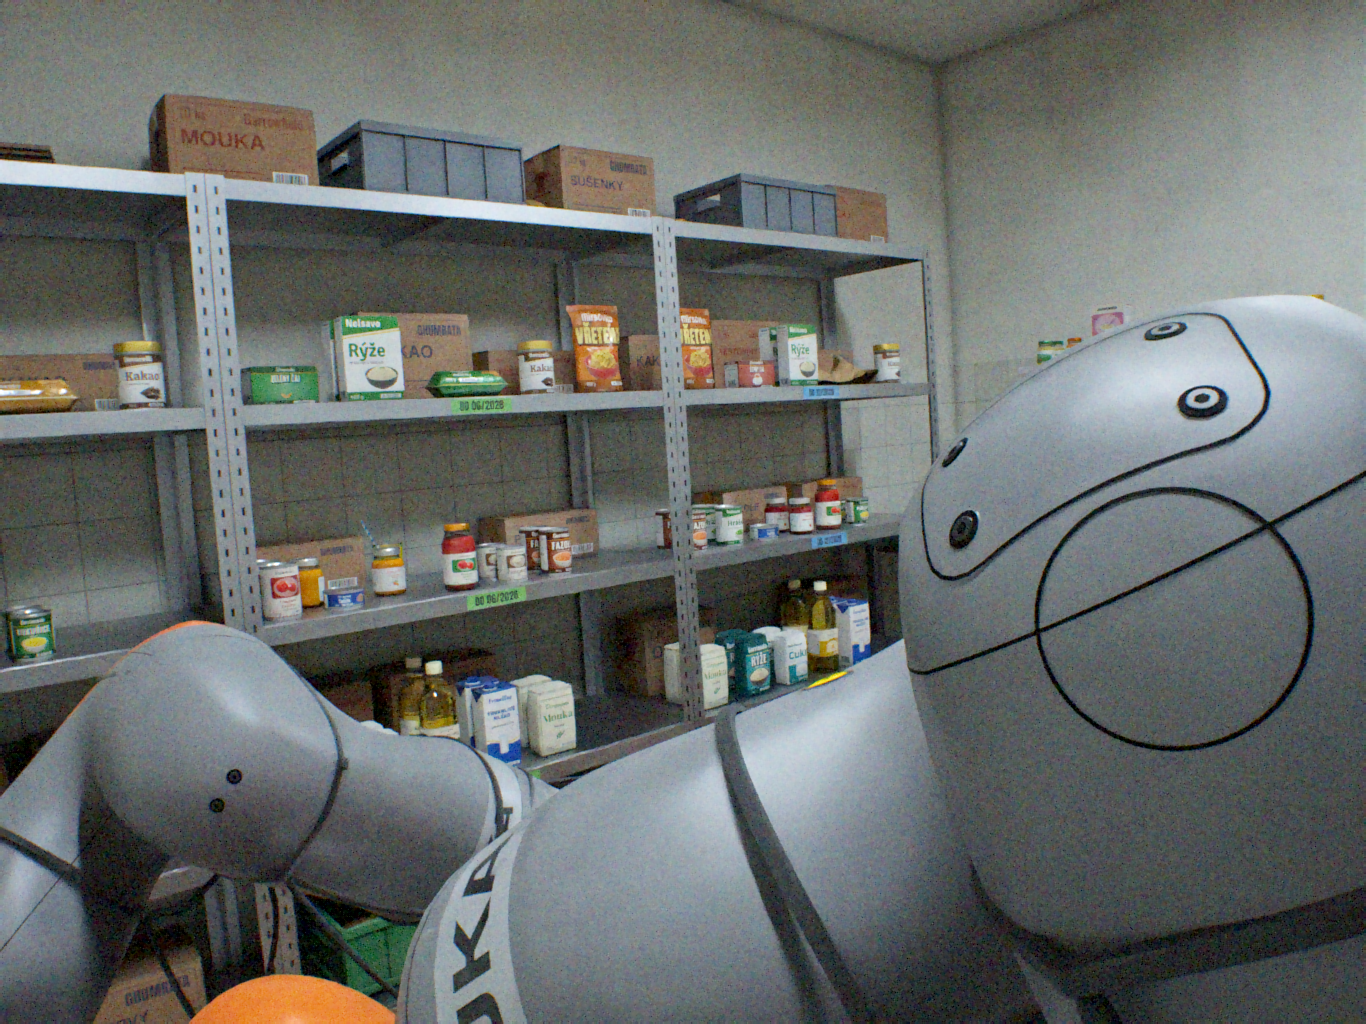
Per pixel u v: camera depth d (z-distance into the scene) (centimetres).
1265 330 16.1
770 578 348.7
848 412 372.4
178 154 198.5
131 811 56.4
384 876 65.6
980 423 19.2
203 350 188.4
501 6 278.6
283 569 203.3
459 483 273.9
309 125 213.6
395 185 220.5
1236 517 14.0
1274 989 13.2
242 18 234.8
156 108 203.2
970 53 390.8
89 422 176.7
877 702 29.0
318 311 248.5
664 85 315.5
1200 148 329.0
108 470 219.5
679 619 263.2
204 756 55.9
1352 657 12.9
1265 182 314.8
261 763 56.9
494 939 26.8
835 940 24.9
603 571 248.1
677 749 29.8
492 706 234.3
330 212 223.7
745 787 26.5
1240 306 17.4
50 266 211.2
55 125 210.9
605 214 246.3
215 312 189.8
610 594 306.2
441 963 28.0
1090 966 14.2
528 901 26.7
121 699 59.9
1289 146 308.2
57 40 210.5
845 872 25.9
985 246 395.6
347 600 212.0
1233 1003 13.5
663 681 296.5
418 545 266.6
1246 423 14.7
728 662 292.8
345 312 252.8
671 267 259.3
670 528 280.3
